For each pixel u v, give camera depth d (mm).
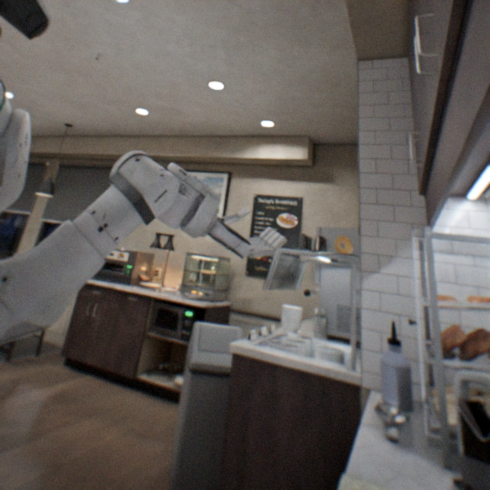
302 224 4272
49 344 4758
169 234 4530
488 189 1554
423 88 1189
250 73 3201
